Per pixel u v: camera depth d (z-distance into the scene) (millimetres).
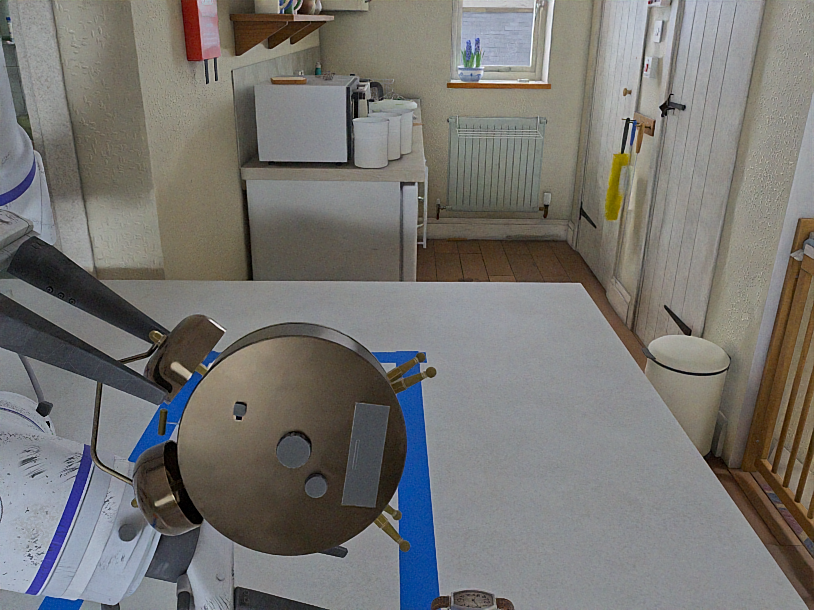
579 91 4301
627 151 3375
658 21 2990
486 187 4481
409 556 729
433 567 715
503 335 1242
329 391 363
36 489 431
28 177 1026
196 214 1847
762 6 2101
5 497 421
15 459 434
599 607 668
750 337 2162
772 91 2052
